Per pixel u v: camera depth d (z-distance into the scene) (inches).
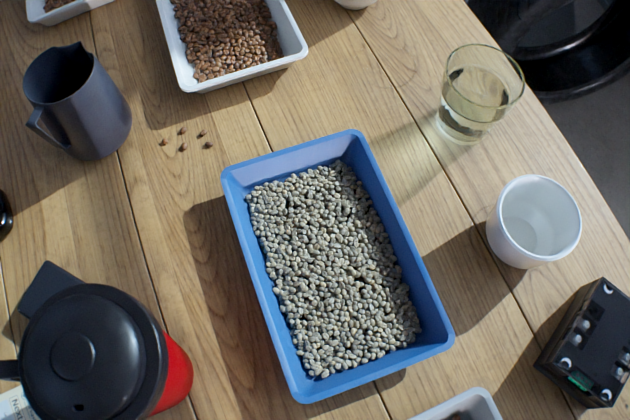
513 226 18.49
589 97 66.16
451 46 22.65
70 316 10.33
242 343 16.79
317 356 16.22
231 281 17.74
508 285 17.82
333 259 17.51
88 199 19.02
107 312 10.51
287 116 20.78
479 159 20.04
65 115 16.48
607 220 18.93
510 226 18.49
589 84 61.06
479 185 19.53
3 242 18.13
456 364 16.54
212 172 19.61
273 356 16.62
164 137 20.28
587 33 64.07
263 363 16.51
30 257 17.90
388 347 16.34
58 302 10.64
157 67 21.89
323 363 16.15
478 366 16.50
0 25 23.39
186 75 20.58
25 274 17.60
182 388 14.17
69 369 9.73
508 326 17.11
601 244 18.48
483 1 51.37
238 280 17.76
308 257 17.53
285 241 17.97
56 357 9.83
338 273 17.24
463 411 15.62
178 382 13.25
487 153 20.17
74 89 19.69
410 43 22.66
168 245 18.27
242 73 20.04
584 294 16.71
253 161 18.29
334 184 18.89
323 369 16.14
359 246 17.80
